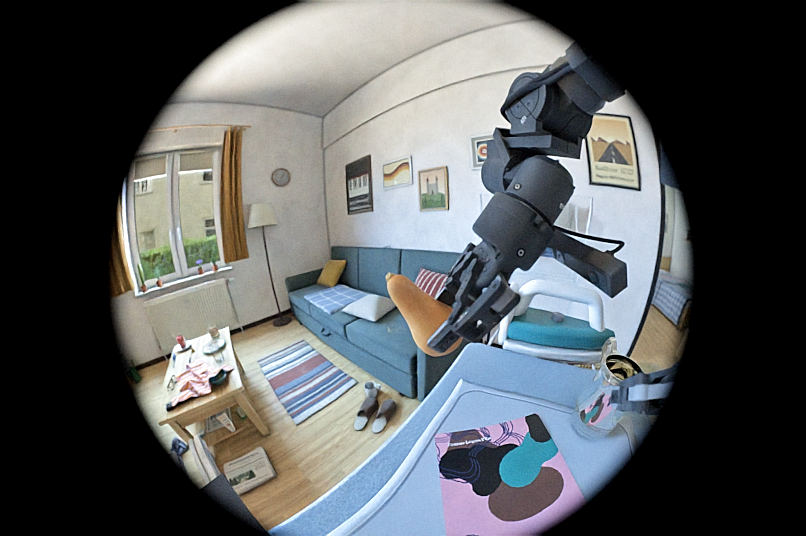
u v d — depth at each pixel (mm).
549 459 114
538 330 299
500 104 1009
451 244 1645
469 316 142
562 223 957
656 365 637
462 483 118
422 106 1401
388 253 1858
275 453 655
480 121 1160
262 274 2134
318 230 2723
